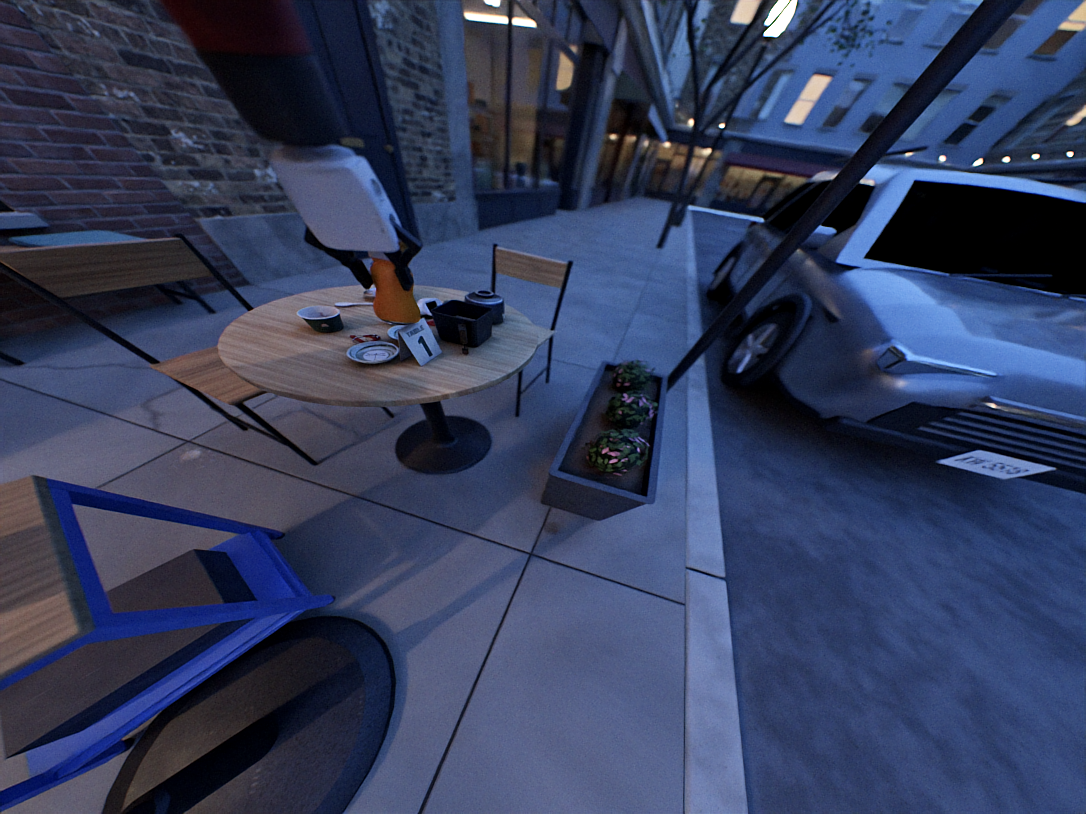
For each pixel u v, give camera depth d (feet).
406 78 8.365
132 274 2.373
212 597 1.948
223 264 6.528
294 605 2.061
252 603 1.748
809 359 4.564
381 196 1.028
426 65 8.722
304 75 0.708
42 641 0.969
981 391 3.395
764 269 2.704
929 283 4.420
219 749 1.589
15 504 1.266
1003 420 3.531
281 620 2.162
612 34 19.071
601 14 16.748
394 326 2.069
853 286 4.658
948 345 3.425
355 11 6.657
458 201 12.576
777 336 5.616
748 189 65.986
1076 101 39.560
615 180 42.196
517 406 4.525
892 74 44.913
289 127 0.765
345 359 1.812
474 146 24.217
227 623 1.903
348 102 7.287
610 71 20.934
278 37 0.646
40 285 2.066
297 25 0.662
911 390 3.622
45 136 4.180
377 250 1.164
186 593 1.946
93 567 1.221
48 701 1.536
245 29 0.613
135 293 5.564
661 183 65.424
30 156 4.144
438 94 9.496
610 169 34.247
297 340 1.901
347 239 1.112
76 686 1.586
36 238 4.235
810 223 2.336
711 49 47.689
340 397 1.551
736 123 53.473
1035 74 41.711
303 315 1.957
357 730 1.952
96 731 1.656
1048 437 3.547
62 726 1.505
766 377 5.841
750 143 55.127
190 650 1.827
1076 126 38.221
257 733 1.771
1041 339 3.450
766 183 64.470
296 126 0.766
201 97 5.275
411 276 1.364
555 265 3.583
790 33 44.507
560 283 3.759
